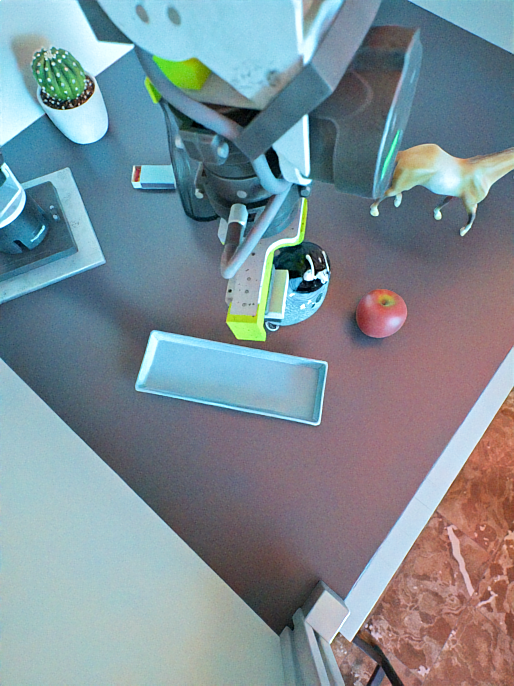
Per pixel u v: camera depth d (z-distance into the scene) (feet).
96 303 1.819
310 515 1.524
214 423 1.639
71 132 2.008
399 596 3.415
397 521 1.527
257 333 0.816
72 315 1.799
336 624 1.307
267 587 1.444
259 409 1.630
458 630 3.334
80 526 0.993
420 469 1.579
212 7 0.388
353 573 1.459
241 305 0.782
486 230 1.949
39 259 1.805
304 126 0.476
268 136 0.492
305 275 1.029
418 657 3.271
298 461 1.589
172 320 1.791
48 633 0.624
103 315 1.799
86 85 1.944
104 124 2.079
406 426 1.635
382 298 1.620
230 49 0.421
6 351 1.742
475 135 2.149
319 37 0.483
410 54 0.435
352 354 1.738
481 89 2.261
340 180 0.546
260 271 0.803
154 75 0.526
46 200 1.913
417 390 1.685
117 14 0.442
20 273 1.828
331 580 1.451
